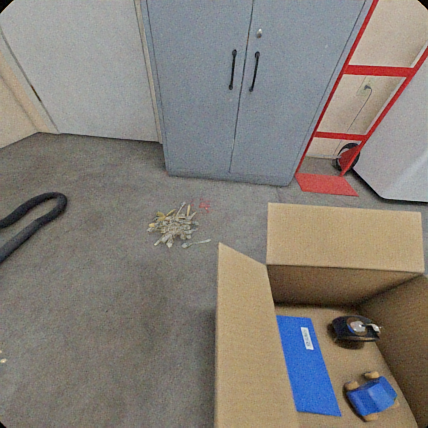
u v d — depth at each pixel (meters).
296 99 0.804
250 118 0.870
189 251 0.755
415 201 1.125
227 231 0.847
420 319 0.454
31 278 0.635
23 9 0.992
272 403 0.250
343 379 0.497
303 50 0.693
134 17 0.987
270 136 0.926
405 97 0.990
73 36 1.057
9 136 1.278
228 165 1.060
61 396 0.445
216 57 0.717
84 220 0.835
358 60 1.063
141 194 0.995
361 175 1.215
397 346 0.503
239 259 0.379
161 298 0.613
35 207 0.873
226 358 0.242
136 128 1.398
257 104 0.825
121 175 1.112
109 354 0.501
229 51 0.703
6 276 0.636
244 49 0.697
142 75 1.158
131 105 1.284
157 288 0.636
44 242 0.739
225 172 1.097
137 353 0.505
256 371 0.260
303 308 0.617
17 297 0.591
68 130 1.440
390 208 1.059
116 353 0.503
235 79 0.764
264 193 1.078
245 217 0.921
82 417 0.424
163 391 0.458
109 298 0.602
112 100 1.269
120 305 0.589
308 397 0.462
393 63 1.069
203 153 1.014
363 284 0.508
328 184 1.190
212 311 0.595
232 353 0.251
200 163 1.060
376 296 0.563
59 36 1.062
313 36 0.667
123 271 0.672
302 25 0.650
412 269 0.448
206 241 0.796
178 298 0.617
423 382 0.445
